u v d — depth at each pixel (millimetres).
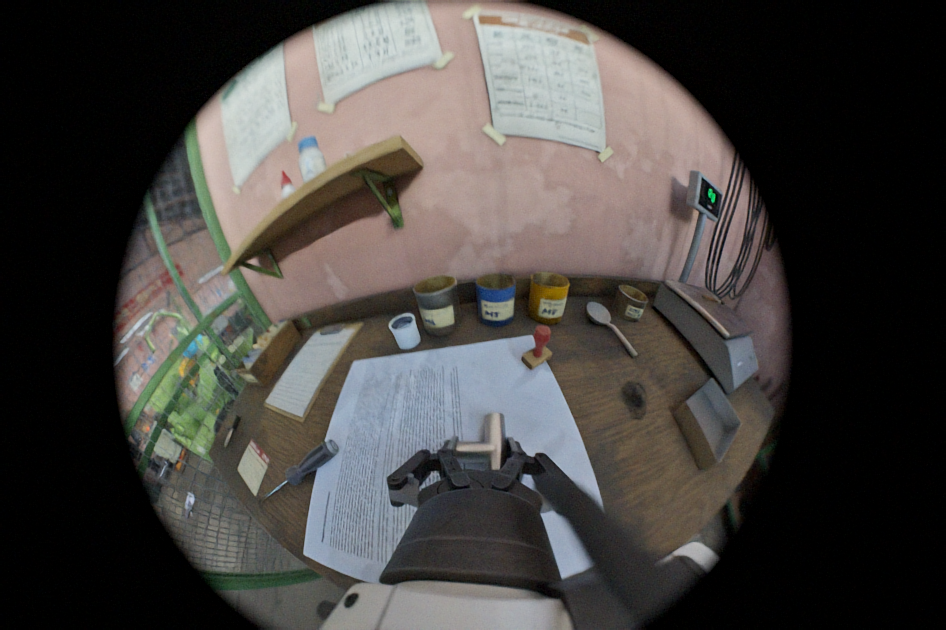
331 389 290
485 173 248
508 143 199
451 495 64
